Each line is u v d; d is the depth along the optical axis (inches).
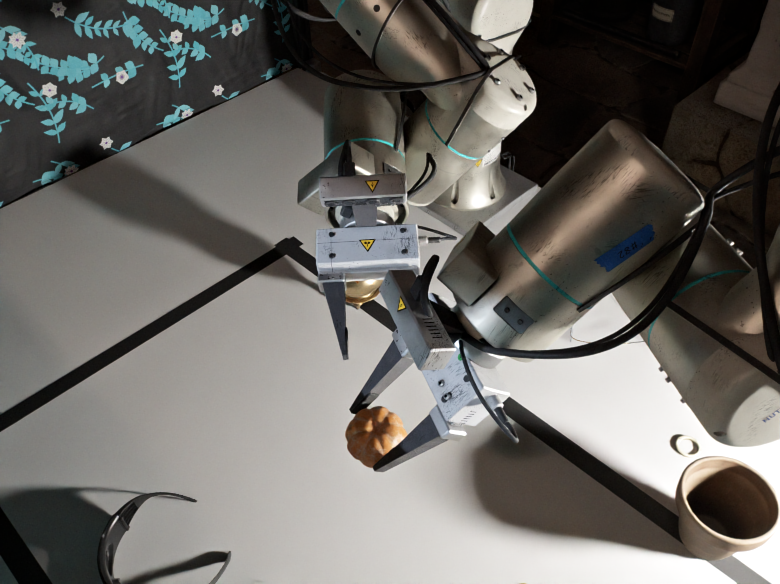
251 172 57.44
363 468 38.80
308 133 61.12
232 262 50.21
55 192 56.09
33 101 52.71
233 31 61.92
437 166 34.70
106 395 42.47
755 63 98.20
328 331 45.63
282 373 43.37
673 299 21.37
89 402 42.14
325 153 33.66
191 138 60.92
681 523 34.52
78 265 50.28
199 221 53.35
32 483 38.53
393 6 31.77
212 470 38.88
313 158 58.61
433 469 38.68
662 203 20.28
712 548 33.13
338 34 146.27
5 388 42.96
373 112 33.33
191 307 47.28
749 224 103.32
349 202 29.34
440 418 24.50
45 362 44.29
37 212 54.43
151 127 61.15
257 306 47.25
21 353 44.83
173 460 39.35
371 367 43.56
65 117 54.97
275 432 40.48
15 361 44.39
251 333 45.63
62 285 48.94
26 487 38.37
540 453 39.24
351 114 33.27
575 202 21.09
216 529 36.53
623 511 36.81
